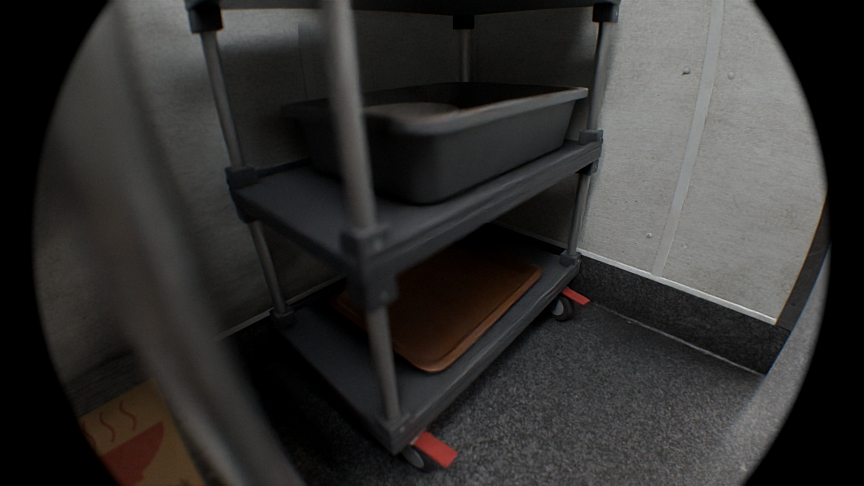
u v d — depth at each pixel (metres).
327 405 0.772
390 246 0.383
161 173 0.583
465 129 0.471
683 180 0.763
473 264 0.968
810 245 0.604
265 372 0.858
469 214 0.480
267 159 0.719
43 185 0.443
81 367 0.553
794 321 0.665
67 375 0.531
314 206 0.520
